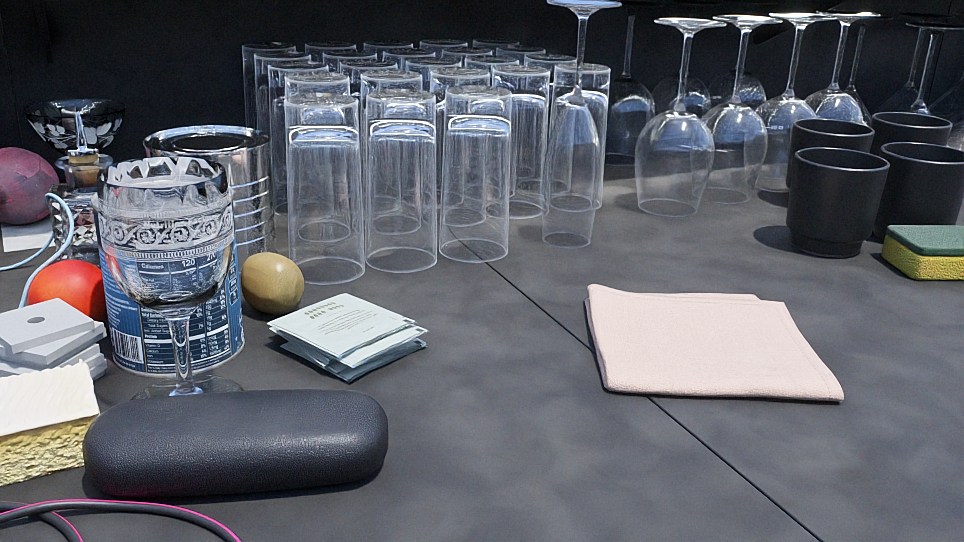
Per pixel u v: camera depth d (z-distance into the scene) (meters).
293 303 0.662
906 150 0.906
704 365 0.598
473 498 0.468
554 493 0.475
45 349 0.533
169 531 0.436
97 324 0.567
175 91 1.003
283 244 0.818
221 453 0.446
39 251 0.744
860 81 1.437
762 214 0.957
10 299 0.684
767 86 1.360
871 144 0.953
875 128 1.017
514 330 0.663
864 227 0.821
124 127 0.995
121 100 0.983
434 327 0.663
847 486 0.491
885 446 0.531
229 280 0.587
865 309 0.724
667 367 0.594
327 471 0.459
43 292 0.604
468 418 0.543
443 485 0.478
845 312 0.717
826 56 1.388
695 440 0.529
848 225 0.815
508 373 0.599
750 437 0.535
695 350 0.619
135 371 0.580
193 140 0.745
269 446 0.451
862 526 0.459
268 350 0.619
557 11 1.166
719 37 1.290
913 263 0.786
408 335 0.614
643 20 1.226
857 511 0.470
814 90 1.403
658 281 0.765
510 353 0.627
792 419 0.556
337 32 1.055
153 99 0.997
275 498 0.463
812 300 0.738
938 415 0.568
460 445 0.515
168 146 0.723
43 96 0.950
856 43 1.404
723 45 1.298
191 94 1.012
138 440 0.446
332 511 0.454
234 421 0.460
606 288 0.708
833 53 1.391
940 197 0.841
